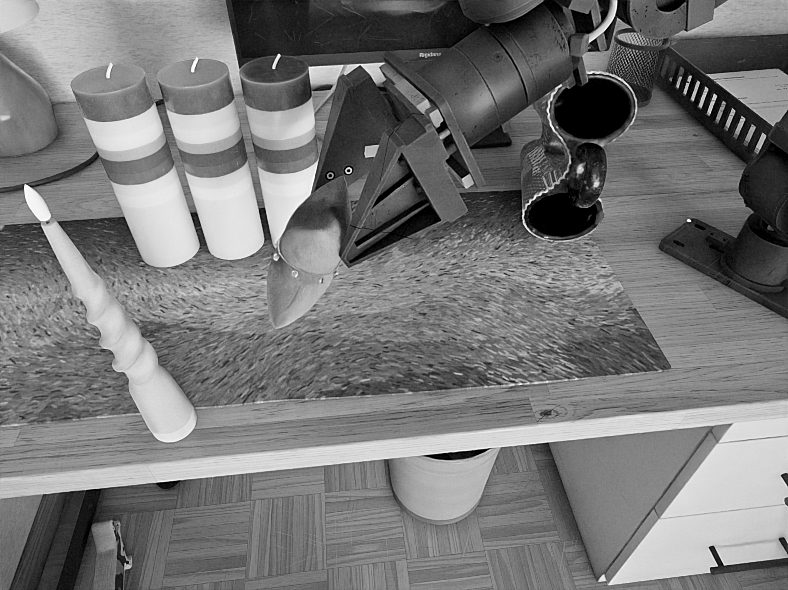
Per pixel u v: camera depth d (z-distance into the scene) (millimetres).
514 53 349
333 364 519
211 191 562
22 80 761
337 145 417
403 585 1079
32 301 579
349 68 943
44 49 869
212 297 583
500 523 1165
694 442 730
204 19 865
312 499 1203
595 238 657
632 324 554
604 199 714
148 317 562
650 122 863
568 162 595
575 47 350
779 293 575
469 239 651
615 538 987
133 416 482
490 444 486
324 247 366
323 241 360
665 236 659
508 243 646
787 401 493
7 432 470
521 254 632
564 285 595
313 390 497
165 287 594
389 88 360
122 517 1176
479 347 533
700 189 730
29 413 481
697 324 558
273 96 500
